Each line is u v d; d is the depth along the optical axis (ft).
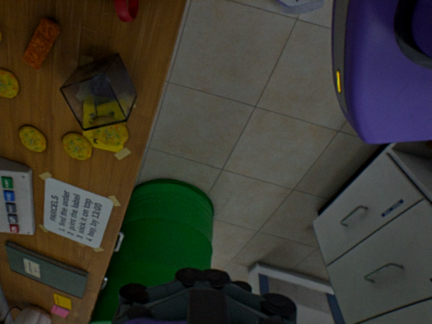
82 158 1.893
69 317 4.074
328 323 5.327
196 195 5.548
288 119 4.289
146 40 1.355
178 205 5.236
